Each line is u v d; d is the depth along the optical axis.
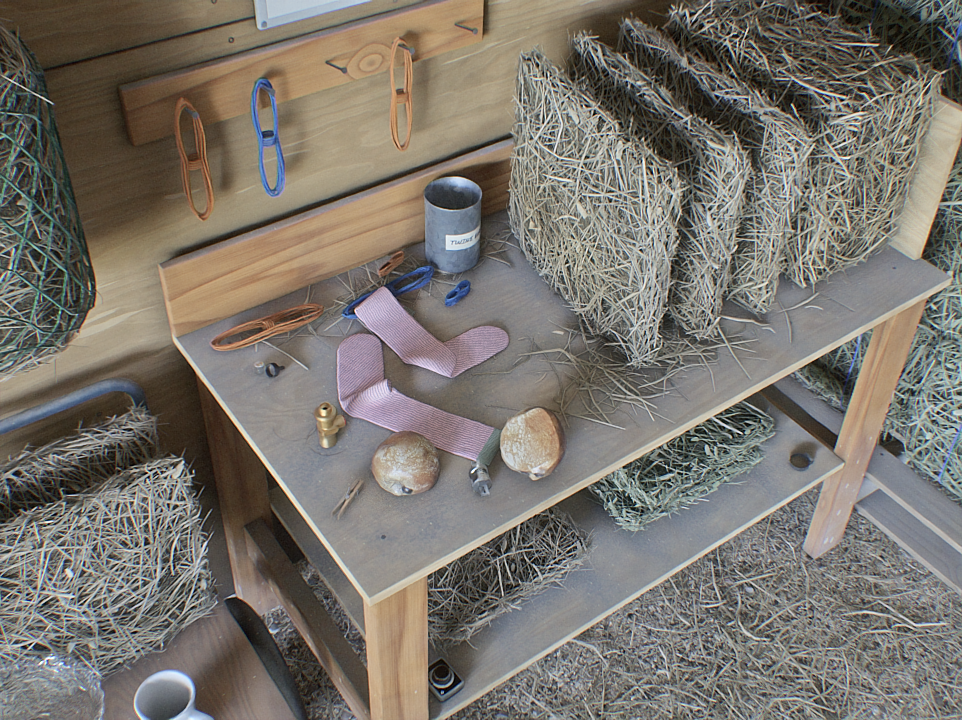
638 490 2.092
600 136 1.754
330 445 1.709
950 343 2.402
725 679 2.295
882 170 1.963
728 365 1.881
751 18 2.021
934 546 2.550
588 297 1.913
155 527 1.727
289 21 1.721
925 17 2.133
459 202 2.068
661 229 1.666
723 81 1.869
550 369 1.857
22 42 1.384
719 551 2.539
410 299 1.987
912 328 2.152
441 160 2.084
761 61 1.923
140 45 1.626
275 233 1.894
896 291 2.043
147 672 1.859
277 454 1.702
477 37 1.949
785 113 1.797
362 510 1.625
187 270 1.828
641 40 1.975
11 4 1.483
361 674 1.949
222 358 1.858
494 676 1.932
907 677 2.318
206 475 2.167
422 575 1.559
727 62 1.988
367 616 1.622
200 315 1.894
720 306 1.878
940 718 2.252
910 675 2.322
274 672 1.930
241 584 2.284
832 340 1.936
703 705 2.249
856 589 2.478
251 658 1.883
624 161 1.711
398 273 2.037
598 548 2.144
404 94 1.900
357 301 1.963
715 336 1.936
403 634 1.655
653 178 1.658
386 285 1.988
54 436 1.903
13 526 1.620
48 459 1.717
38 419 1.778
